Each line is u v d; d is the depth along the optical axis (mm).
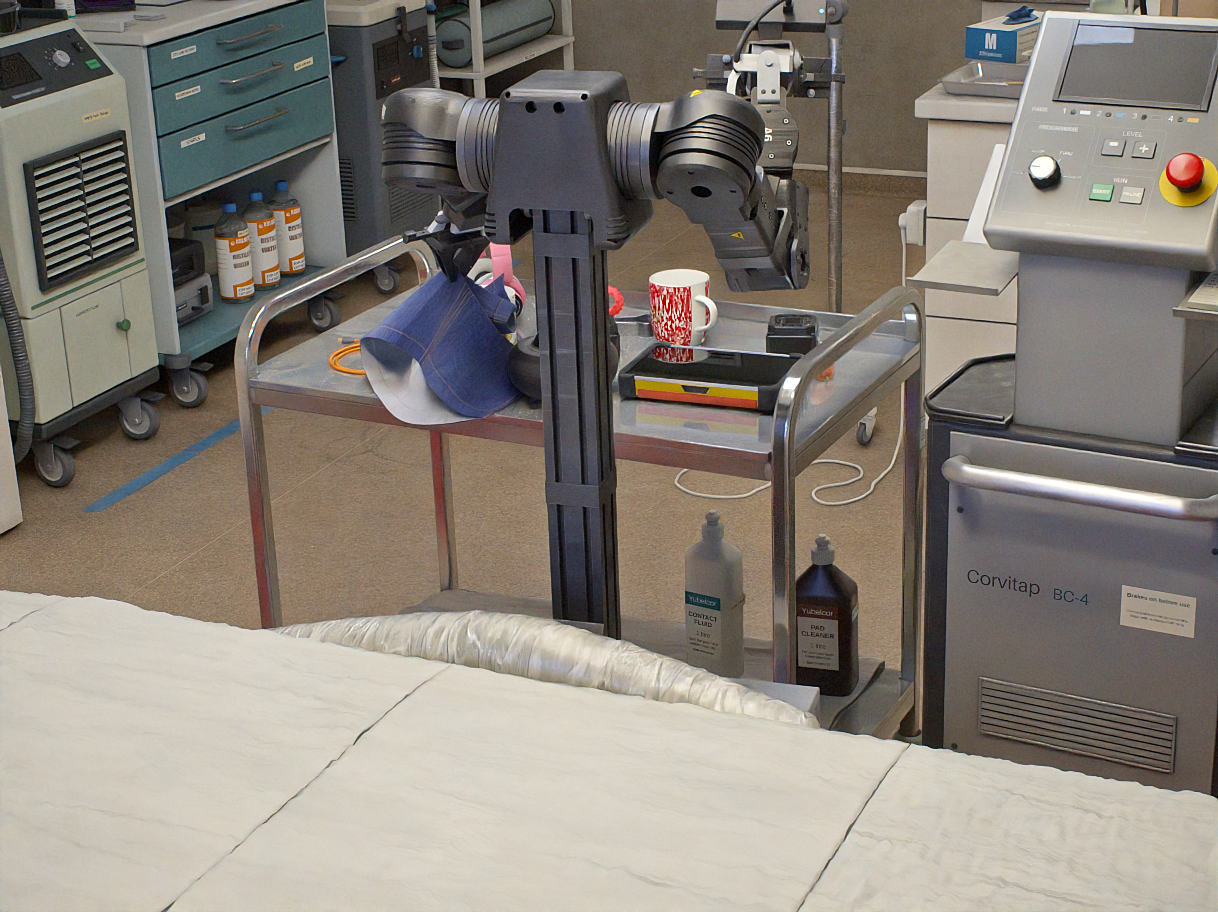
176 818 1882
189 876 1795
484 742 1993
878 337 2999
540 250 2238
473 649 2206
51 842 1855
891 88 6610
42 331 4464
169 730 2037
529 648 2183
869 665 3191
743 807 1865
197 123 4919
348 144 5738
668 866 1779
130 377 4761
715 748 1968
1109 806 1846
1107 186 2332
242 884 1776
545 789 1909
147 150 4780
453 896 1746
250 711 2070
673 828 1836
